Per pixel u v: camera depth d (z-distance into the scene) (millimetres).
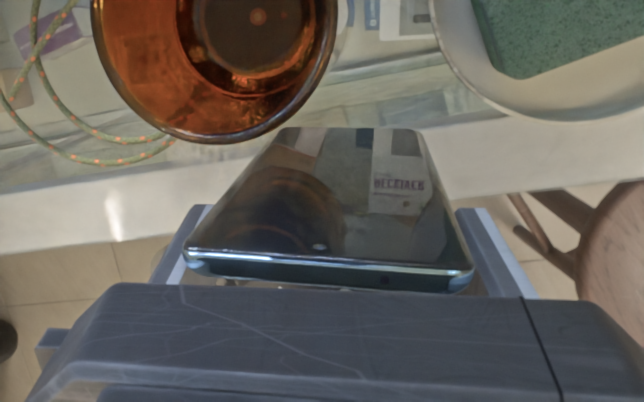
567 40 206
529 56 211
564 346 88
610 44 203
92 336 99
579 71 233
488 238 141
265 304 103
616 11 200
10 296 1618
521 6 206
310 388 86
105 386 92
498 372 85
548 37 207
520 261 1239
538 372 84
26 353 1672
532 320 94
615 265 581
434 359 88
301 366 89
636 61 227
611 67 230
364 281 122
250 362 90
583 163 250
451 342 91
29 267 1569
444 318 96
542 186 257
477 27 237
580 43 206
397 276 120
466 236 145
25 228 335
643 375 84
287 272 126
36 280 1577
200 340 96
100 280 1524
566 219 665
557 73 235
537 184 258
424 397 83
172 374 90
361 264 122
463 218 153
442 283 118
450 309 98
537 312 95
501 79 241
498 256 132
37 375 1688
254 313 101
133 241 1461
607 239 574
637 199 556
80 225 325
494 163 259
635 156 244
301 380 87
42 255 1545
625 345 90
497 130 255
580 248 595
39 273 1567
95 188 315
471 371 85
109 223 320
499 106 237
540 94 239
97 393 94
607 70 231
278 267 126
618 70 230
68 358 98
